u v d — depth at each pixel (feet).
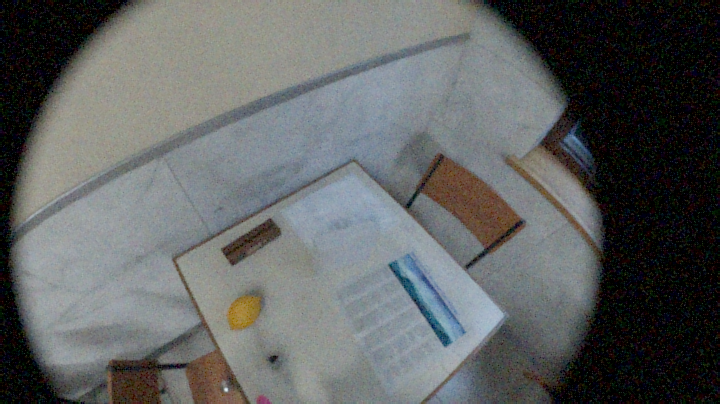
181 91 1.445
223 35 1.336
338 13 1.611
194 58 1.344
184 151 1.774
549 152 2.958
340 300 2.334
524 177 2.833
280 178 2.660
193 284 2.389
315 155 2.717
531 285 3.552
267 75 1.701
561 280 3.068
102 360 3.228
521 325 4.055
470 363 4.285
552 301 3.325
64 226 1.578
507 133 2.845
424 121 3.590
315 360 2.103
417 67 2.552
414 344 2.160
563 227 2.760
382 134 3.192
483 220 2.989
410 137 3.718
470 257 4.401
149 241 2.210
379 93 2.542
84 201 1.557
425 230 2.690
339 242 2.014
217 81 1.531
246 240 2.476
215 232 2.695
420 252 2.569
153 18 1.065
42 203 1.361
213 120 1.699
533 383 4.062
